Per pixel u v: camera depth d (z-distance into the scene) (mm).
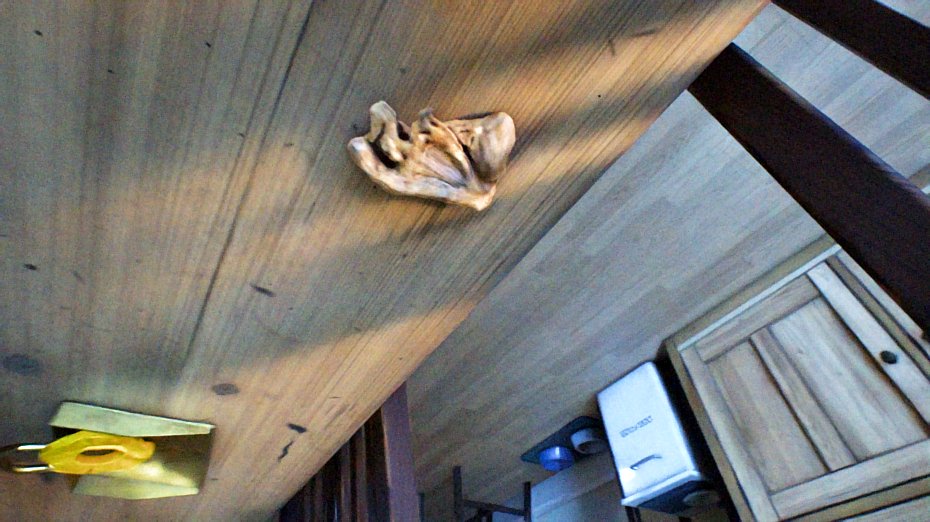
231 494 551
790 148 247
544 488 2551
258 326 331
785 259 1394
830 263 1279
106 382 372
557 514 2428
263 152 233
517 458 2343
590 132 234
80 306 307
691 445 1534
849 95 1028
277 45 198
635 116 229
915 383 1041
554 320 1553
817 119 239
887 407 1077
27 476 489
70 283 292
